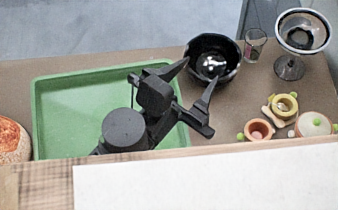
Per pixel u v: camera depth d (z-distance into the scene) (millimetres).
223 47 1193
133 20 2427
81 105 1175
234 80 1203
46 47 2363
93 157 484
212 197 449
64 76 1166
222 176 458
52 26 2420
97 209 445
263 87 1193
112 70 1174
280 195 449
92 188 453
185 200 448
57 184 472
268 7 1761
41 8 2473
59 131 1145
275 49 1242
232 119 1155
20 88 1205
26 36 2396
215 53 1207
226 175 458
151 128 819
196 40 1175
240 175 458
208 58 1209
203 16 2430
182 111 842
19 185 472
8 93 1199
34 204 463
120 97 1183
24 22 2435
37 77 1165
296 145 486
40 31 2408
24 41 2382
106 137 751
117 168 462
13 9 2474
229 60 1192
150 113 790
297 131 1063
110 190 453
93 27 2413
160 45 2356
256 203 446
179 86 1198
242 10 2119
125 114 765
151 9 2457
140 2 2478
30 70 1228
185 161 466
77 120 1157
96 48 2355
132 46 2356
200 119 824
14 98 1192
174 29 2397
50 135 1140
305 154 467
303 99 1175
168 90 766
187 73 1146
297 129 1064
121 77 1197
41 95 1187
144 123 757
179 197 449
